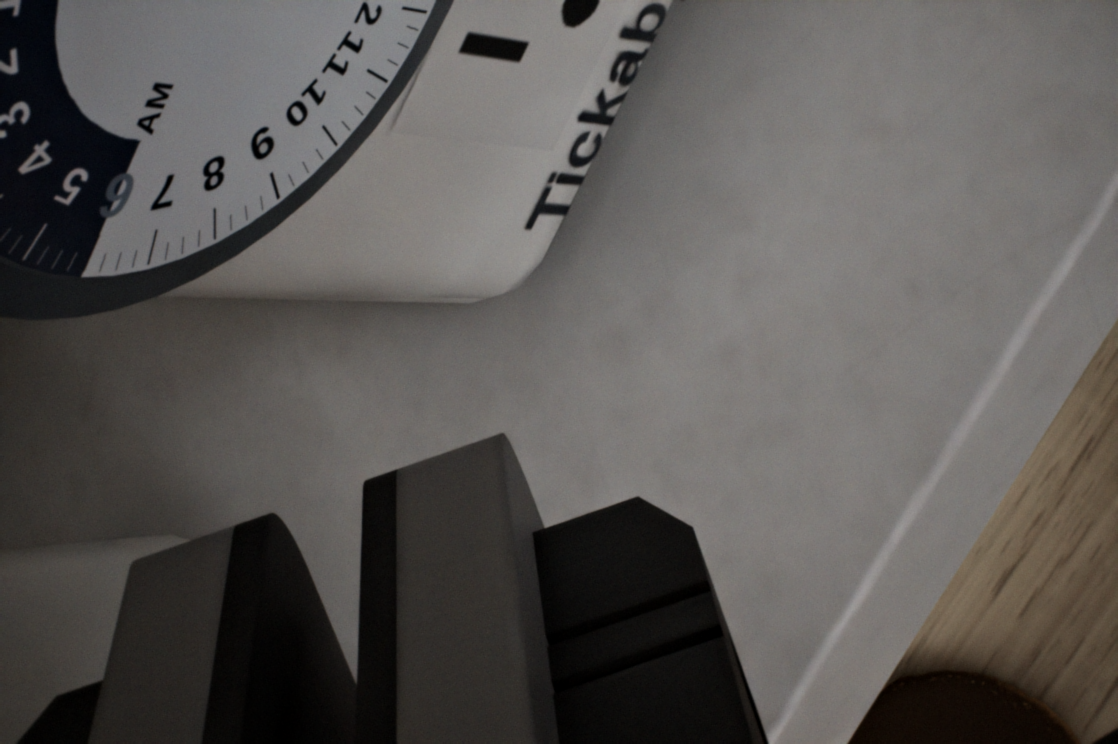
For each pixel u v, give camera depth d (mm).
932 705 508
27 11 169
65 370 300
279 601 109
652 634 98
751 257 245
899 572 241
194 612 105
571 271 257
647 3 240
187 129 188
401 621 98
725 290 246
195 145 189
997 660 513
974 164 231
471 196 237
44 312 190
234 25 185
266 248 218
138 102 182
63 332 300
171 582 109
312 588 117
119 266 191
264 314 282
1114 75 223
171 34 181
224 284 219
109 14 175
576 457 257
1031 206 228
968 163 231
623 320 253
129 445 294
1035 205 227
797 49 242
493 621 95
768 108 244
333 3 192
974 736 503
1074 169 225
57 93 175
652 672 96
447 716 89
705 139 248
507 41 226
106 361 296
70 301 191
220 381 286
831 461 240
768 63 244
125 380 294
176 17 180
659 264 251
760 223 244
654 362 251
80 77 176
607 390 255
